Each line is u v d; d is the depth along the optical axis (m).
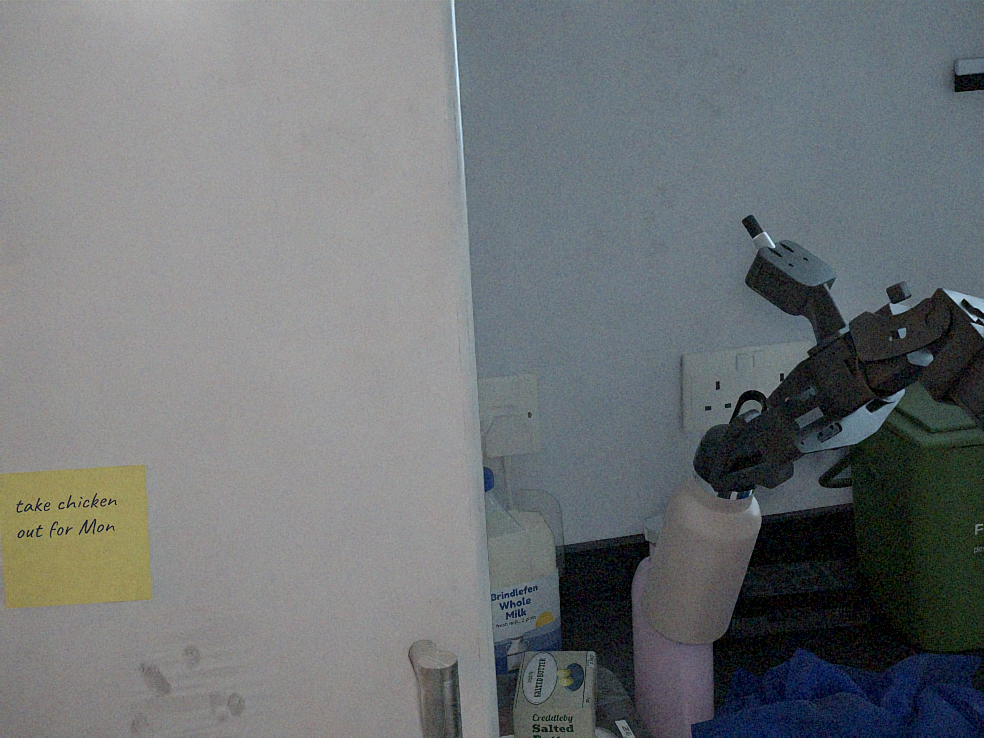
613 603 1.605
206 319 0.805
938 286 1.639
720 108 1.530
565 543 1.613
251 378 0.819
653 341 1.577
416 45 0.795
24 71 0.753
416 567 0.870
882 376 0.995
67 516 0.814
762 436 1.023
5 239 0.771
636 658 1.330
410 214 0.817
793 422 0.992
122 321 0.795
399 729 0.894
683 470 1.623
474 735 0.906
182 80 0.772
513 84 1.474
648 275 1.557
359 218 0.811
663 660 1.307
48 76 0.756
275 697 0.870
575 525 1.610
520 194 1.504
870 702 1.296
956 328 0.943
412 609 0.876
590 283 1.545
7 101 0.755
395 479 0.853
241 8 0.769
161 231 0.788
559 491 1.596
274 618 0.857
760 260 1.025
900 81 1.568
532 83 1.478
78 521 0.816
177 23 0.764
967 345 0.906
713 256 1.569
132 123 0.771
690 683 1.312
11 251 0.773
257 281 0.807
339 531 0.853
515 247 1.517
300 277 0.812
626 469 1.607
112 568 0.826
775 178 1.563
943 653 1.458
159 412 0.812
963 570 1.426
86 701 0.844
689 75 1.514
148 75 0.767
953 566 1.422
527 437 1.526
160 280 0.795
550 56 1.476
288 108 0.788
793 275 1.015
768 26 1.520
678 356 1.588
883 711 1.242
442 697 0.826
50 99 0.759
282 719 0.874
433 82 0.802
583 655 1.297
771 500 1.658
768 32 1.522
